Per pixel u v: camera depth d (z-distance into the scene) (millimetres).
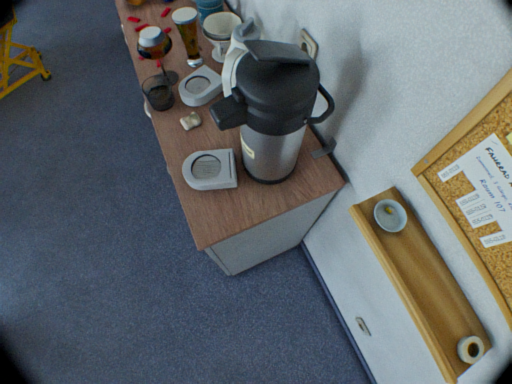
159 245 1546
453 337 461
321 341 1349
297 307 1420
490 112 322
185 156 788
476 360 424
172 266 1498
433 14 349
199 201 729
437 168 448
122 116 1934
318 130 836
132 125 1900
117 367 1268
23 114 1947
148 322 1370
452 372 424
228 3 1134
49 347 1283
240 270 1423
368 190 703
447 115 401
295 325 1382
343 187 827
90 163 1765
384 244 537
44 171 1734
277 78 457
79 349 1293
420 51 399
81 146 1822
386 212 562
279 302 1430
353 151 699
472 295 475
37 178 1711
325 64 662
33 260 1480
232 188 747
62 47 2283
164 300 1421
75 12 2527
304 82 457
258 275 1487
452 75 365
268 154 607
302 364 1302
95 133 1869
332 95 689
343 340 1351
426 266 519
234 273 1422
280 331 1369
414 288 501
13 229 1555
